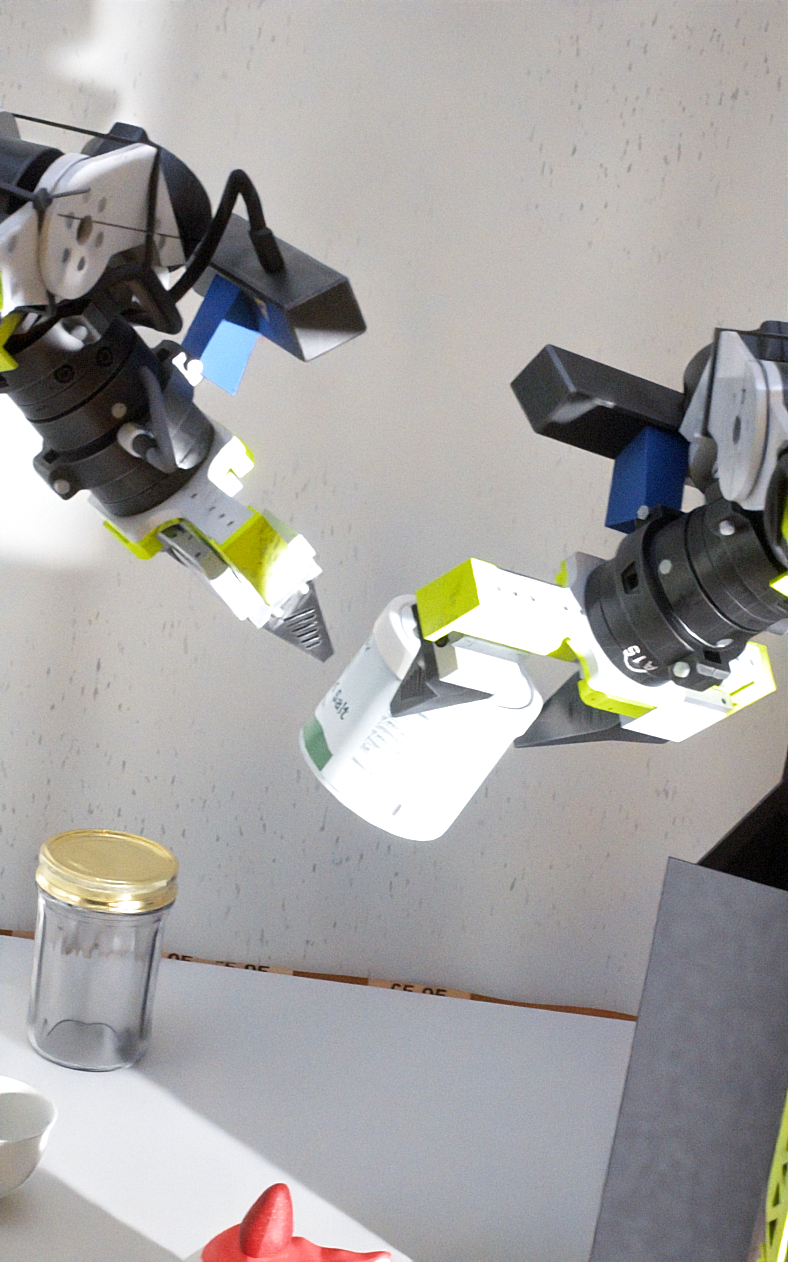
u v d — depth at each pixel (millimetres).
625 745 1949
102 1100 1807
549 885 1973
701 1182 1574
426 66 1822
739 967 1540
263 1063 1876
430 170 1841
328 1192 1751
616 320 1866
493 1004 1989
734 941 1538
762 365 1344
